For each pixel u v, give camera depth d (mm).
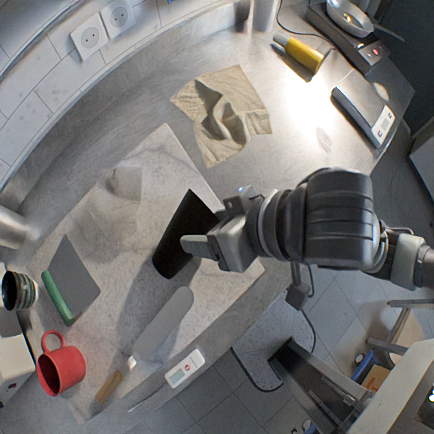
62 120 443
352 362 1173
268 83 565
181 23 513
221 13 560
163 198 452
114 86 510
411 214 1440
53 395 257
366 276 1317
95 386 351
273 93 556
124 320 391
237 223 234
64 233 429
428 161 1298
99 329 383
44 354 275
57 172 493
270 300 430
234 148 508
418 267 246
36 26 238
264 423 1088
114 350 375
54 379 302
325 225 154
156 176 464
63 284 391
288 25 653
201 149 505
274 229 199
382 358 1164
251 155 506
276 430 1072
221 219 385
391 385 180
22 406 323
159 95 549
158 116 531
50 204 470
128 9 376
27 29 225
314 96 561
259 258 450
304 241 188
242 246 231
